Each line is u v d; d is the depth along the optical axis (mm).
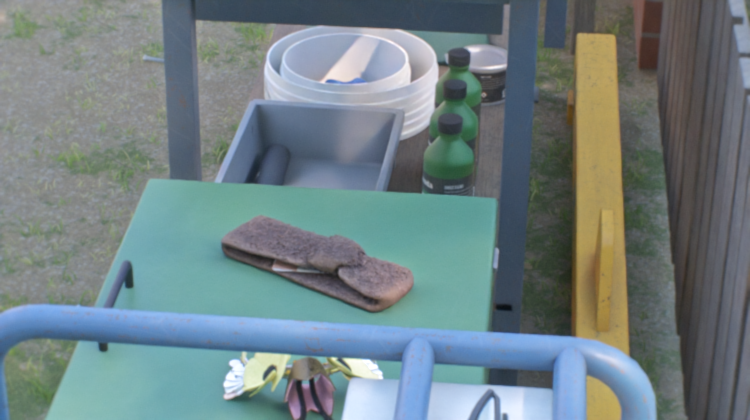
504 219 2577
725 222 2380
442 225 2342
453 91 2764
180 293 2189
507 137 2513
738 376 2188
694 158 2852
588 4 3998
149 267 2241
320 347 1578
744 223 2171
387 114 2962
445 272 2239
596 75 3569
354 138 2988
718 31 2622
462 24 2629
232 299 2178
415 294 2194
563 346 1563
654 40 3960
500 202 2564
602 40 3719
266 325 1584
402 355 1573
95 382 2022
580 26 4026
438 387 1574
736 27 2423
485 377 2185
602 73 3578
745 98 2257
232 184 2431
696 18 2966
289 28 3503
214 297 2182
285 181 2951
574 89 3647
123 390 2009
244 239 2246
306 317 2146
